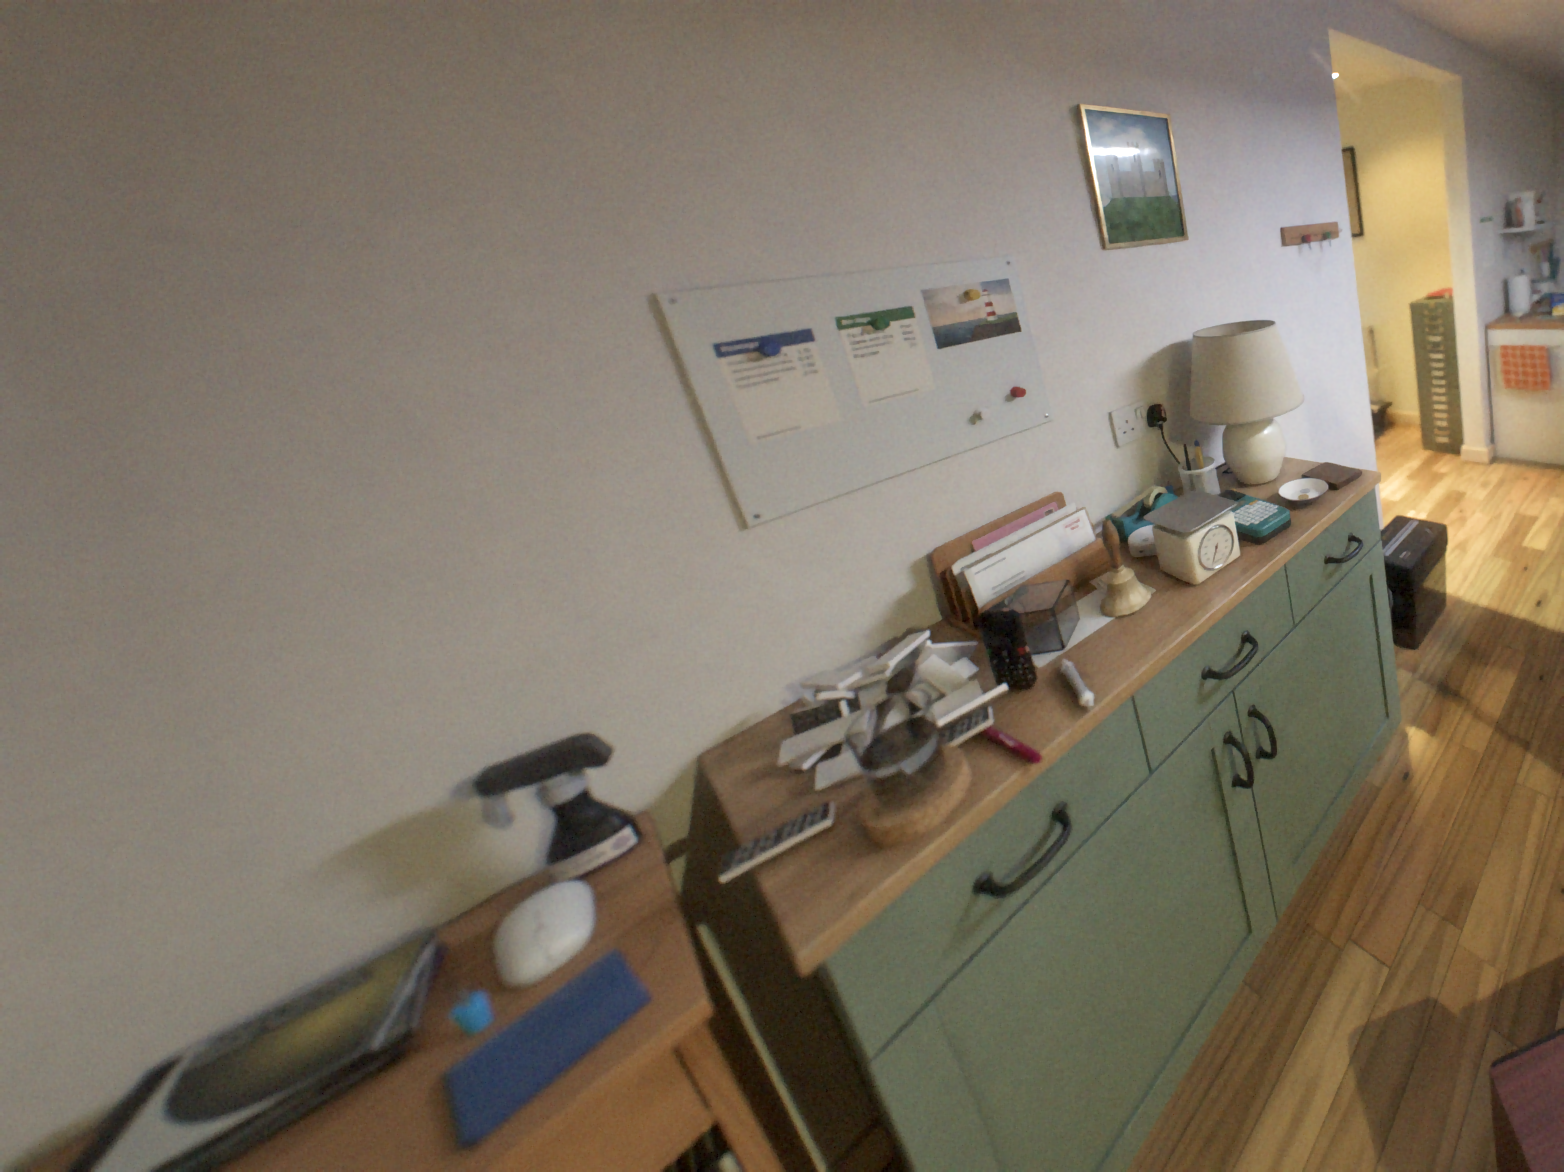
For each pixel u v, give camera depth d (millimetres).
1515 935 1137
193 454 504
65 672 468
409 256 584
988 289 1034
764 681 812
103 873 481
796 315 822
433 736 603
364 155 563
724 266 767
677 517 740
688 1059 507
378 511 575
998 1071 682
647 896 601
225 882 521
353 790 568
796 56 820
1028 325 1095
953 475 1004
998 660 791
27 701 457
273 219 529
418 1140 439
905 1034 593
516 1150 428
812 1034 868
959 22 990
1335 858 1316
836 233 863
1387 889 1242
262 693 531
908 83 932
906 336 932
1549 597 2096
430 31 590
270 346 530
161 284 492
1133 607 943
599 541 689
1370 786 1475
